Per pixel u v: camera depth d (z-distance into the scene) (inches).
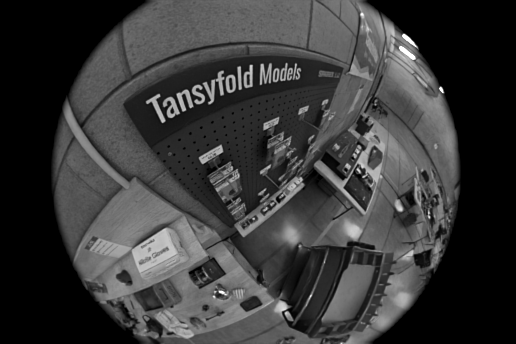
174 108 6.33
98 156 3.75
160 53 3.53
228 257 25.35
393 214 58.09
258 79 8.72
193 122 8.25
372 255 18.02
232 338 23.32
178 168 10.13
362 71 22.69
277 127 16.12
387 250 44.12
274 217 63.64
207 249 26.05
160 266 9.53
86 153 2.84
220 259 24.95
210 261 22.13
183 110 6.89
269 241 56.94
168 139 7.67
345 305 12.86
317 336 7.63
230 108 9.56
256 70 7.90
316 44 8.97
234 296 19.83
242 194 24.37
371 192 38.96
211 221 26.52
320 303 20.29
